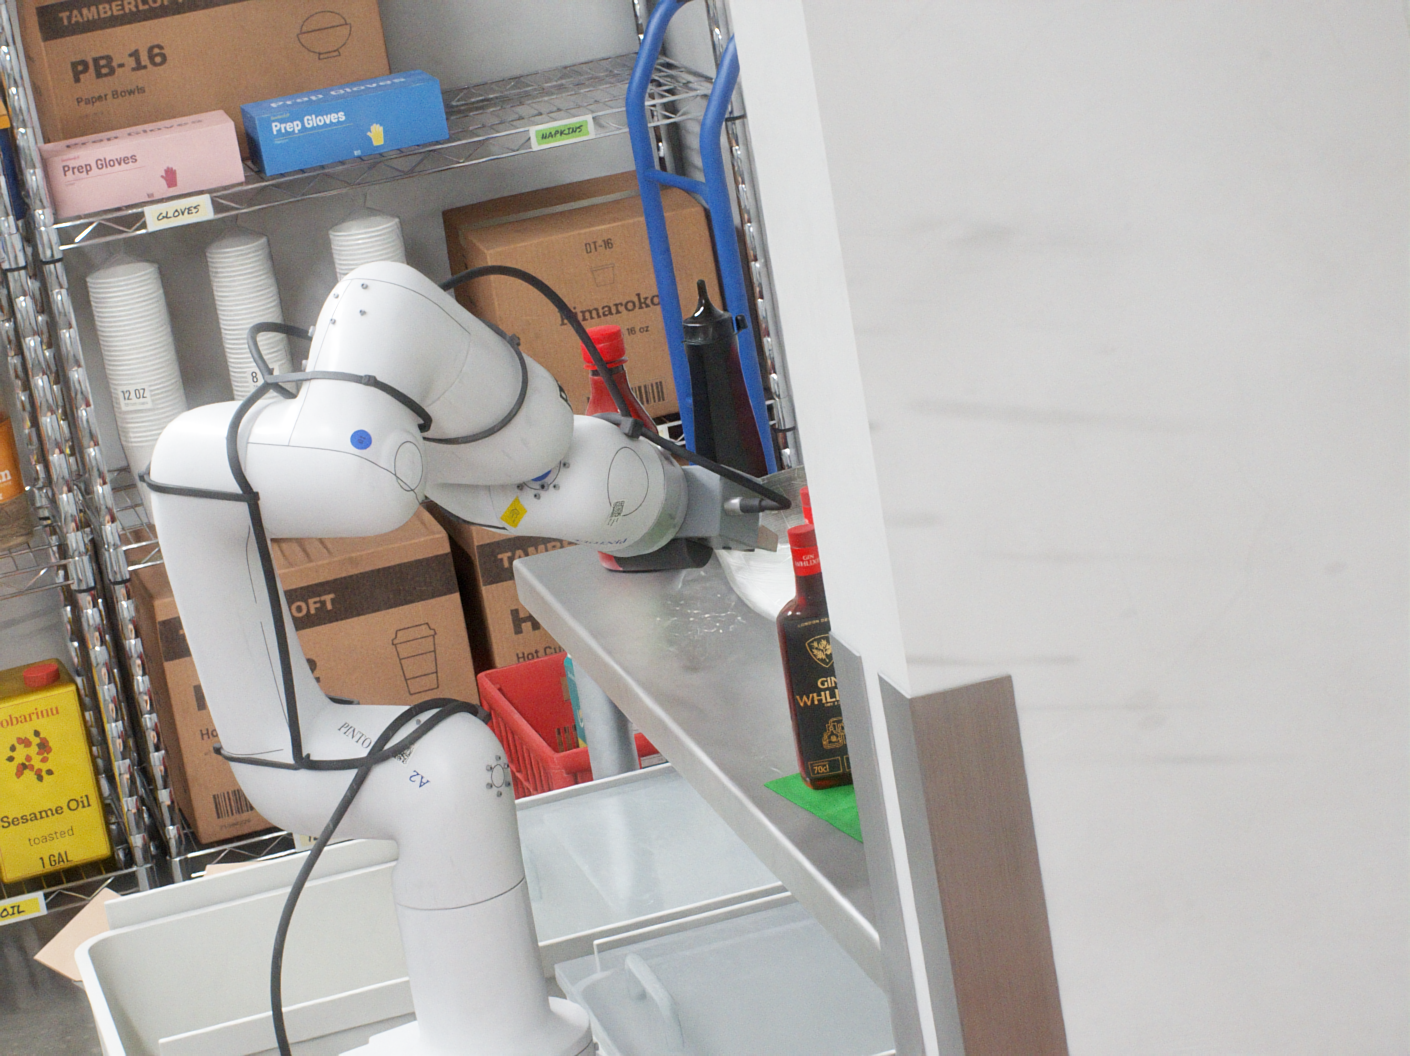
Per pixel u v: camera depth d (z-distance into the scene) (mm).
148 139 4991
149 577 5215
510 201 5448
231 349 5152
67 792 5163
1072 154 1721
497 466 2435
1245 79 1734
